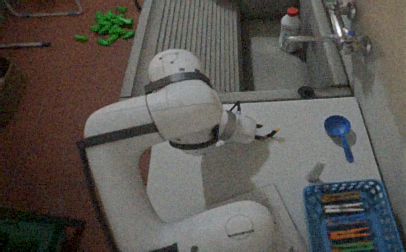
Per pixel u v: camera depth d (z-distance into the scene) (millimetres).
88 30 2052
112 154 370
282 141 751
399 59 604
